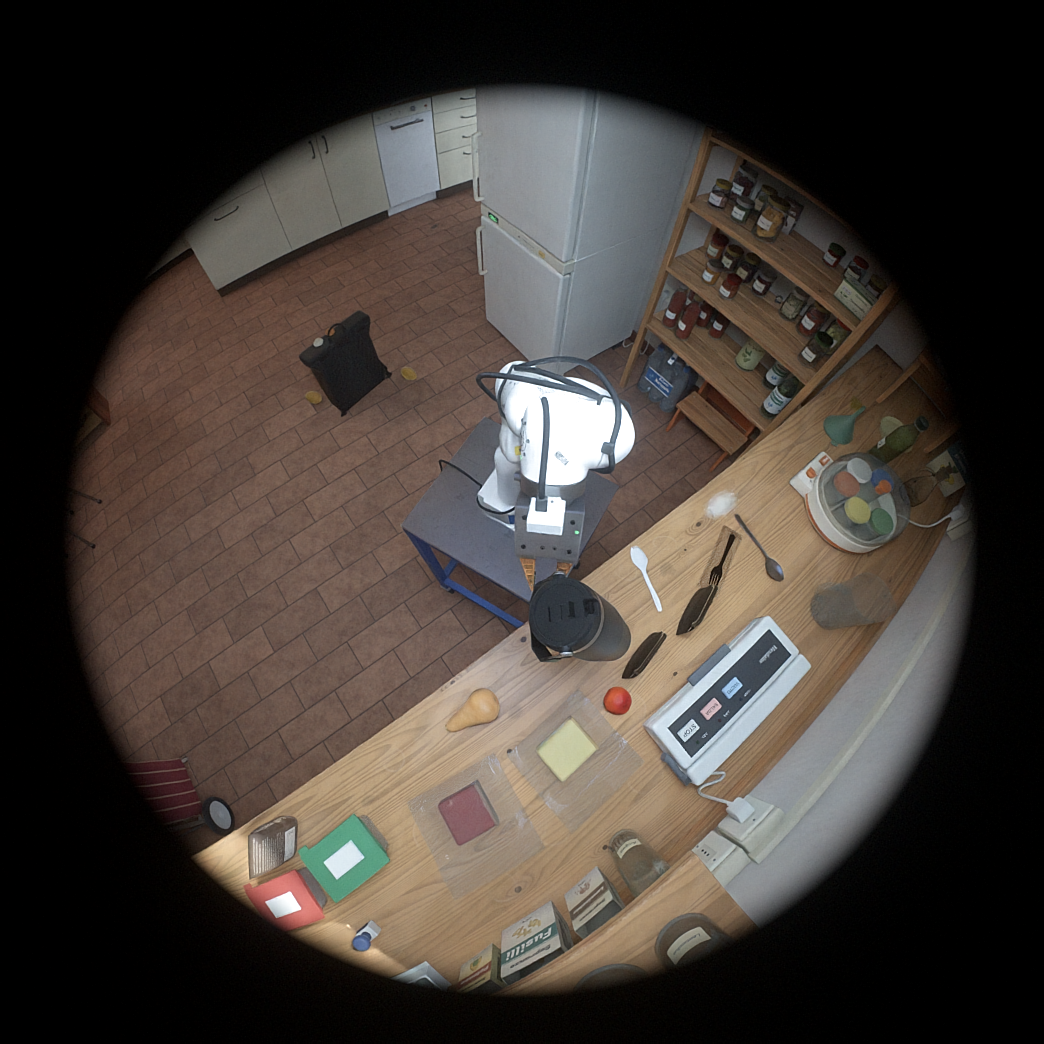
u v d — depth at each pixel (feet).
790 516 3.281
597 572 3.063
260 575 5.904
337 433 6.831
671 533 3.194
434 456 6.710
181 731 5.043
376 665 5.505
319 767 5.003
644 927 1.339
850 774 1.853
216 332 7.728
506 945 2.009
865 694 2.360
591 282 5.528
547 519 1.271
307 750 5.071
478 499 3.450
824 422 3.636
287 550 6.057
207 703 5.209
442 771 2.551
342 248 8.724
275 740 5.093
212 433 6.800
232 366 7.371
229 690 5.292
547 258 5.101
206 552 6.004
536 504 1.267
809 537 3.217
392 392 7.165
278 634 5.604
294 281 8.289
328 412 6.986
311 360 5.727
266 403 7.045
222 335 7.691
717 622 2.948
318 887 2.247
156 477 6.463
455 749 2.603
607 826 2.453
